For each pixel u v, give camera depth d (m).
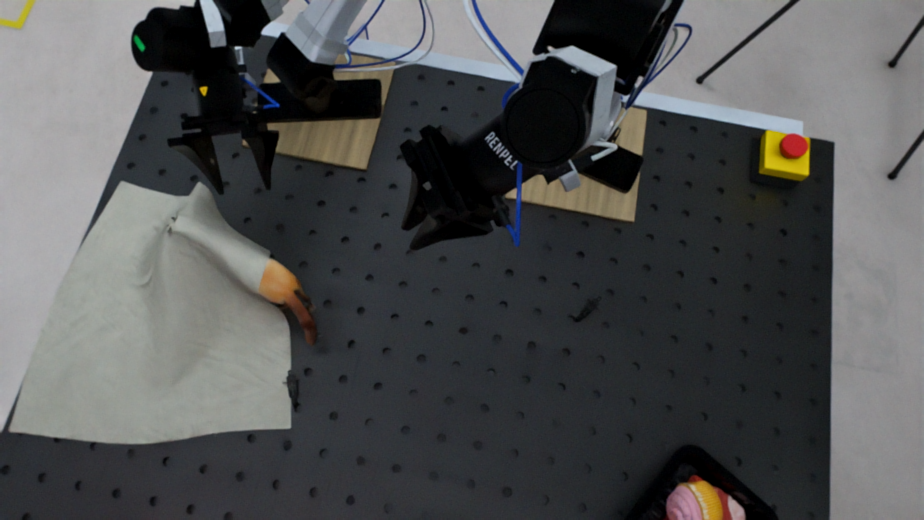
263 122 1.109
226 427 0.958
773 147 1.077
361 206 1.079
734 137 1.142
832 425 1.881
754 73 2.263
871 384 1.923
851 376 1.929
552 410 0.981
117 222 1.057
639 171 1.104
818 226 1.092
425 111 1.141
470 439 0.964
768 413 0.989
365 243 1.059
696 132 1.144
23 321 1.910
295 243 1.055
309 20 0.962
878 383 1.925
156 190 1.078
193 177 1.095
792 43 2.308
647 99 1.166
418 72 1.167
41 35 2.227
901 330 1.979
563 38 0.504
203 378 0.980
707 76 2.202
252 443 0.953
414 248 0.633
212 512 0.922
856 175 2.146
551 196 1.084
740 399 0.995
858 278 2.030
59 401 0.963
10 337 1.894
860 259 2.050
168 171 1.090
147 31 0.784
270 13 0.840
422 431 0.966
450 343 1.010
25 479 0.929
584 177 1.097
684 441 0.972
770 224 1.091
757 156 1.104
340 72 1.150
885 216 2.101
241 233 1.058
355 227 1.067
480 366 0.999
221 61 0.847
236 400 0.971
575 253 1.064
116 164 1.091
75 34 2.233
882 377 1.931
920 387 1.925
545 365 1.003
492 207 0.552
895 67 2.288
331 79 1.036
